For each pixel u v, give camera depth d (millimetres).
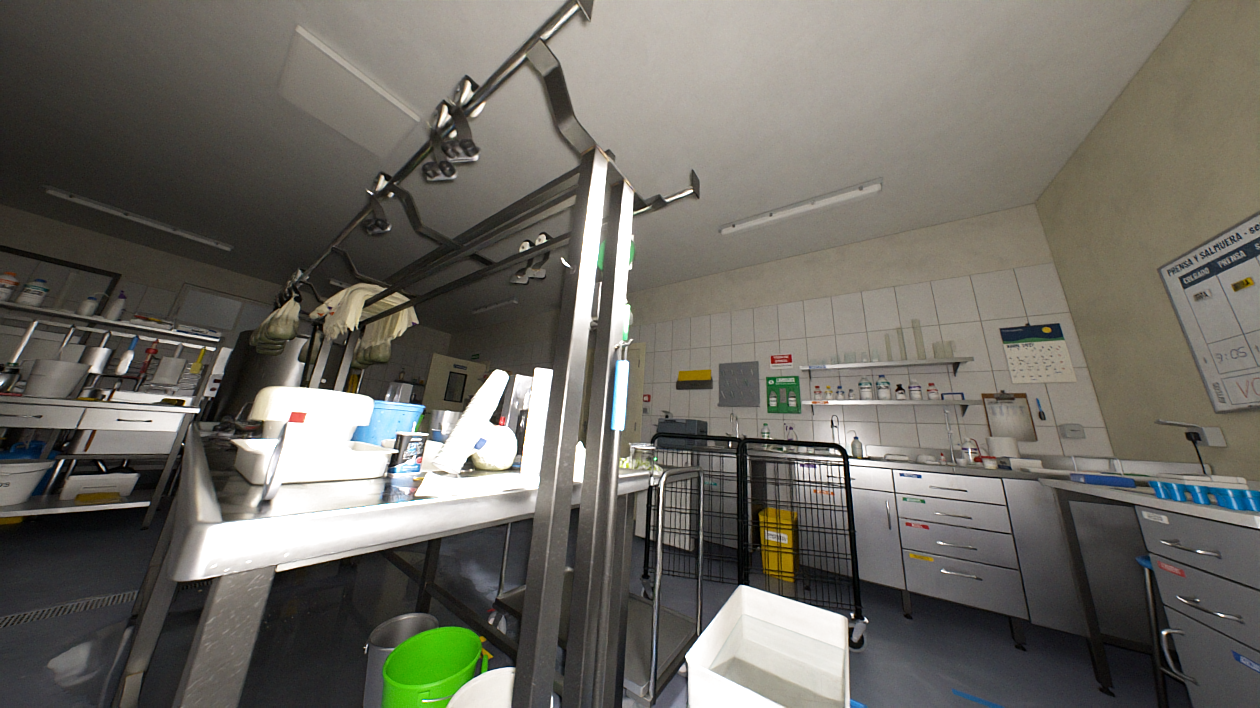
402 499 573
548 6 1421
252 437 1300
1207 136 1228
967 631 1676
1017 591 1559
